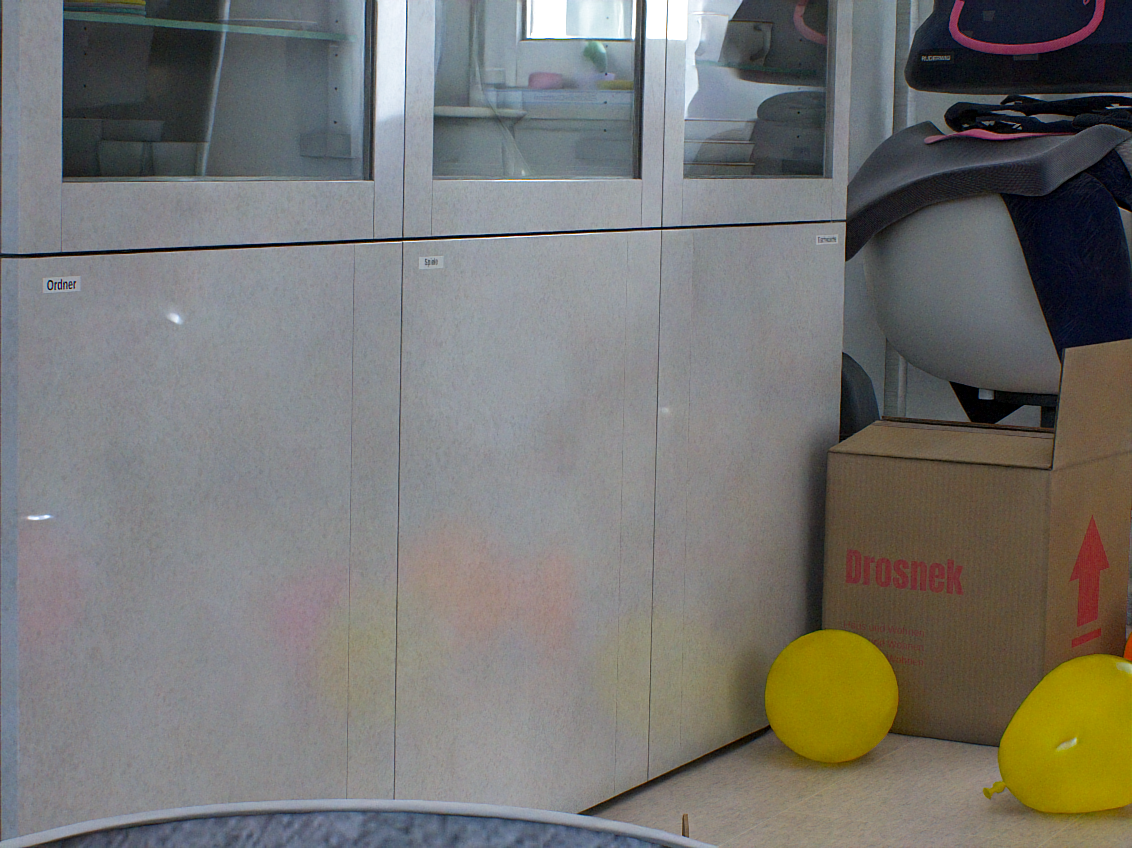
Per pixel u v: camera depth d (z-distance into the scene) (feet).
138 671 7.719
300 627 8.470
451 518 9.286
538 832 4.296
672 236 10.727
